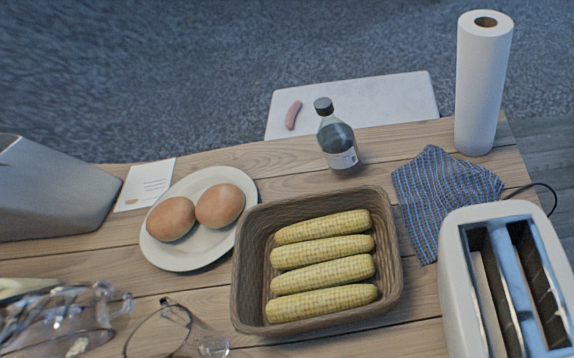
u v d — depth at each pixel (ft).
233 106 7.092
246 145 2.553
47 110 6.909
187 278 1.970
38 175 2.047
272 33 8.725
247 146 2.547
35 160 2.065
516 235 1.569
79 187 2.146
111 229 2.163
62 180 2.103
